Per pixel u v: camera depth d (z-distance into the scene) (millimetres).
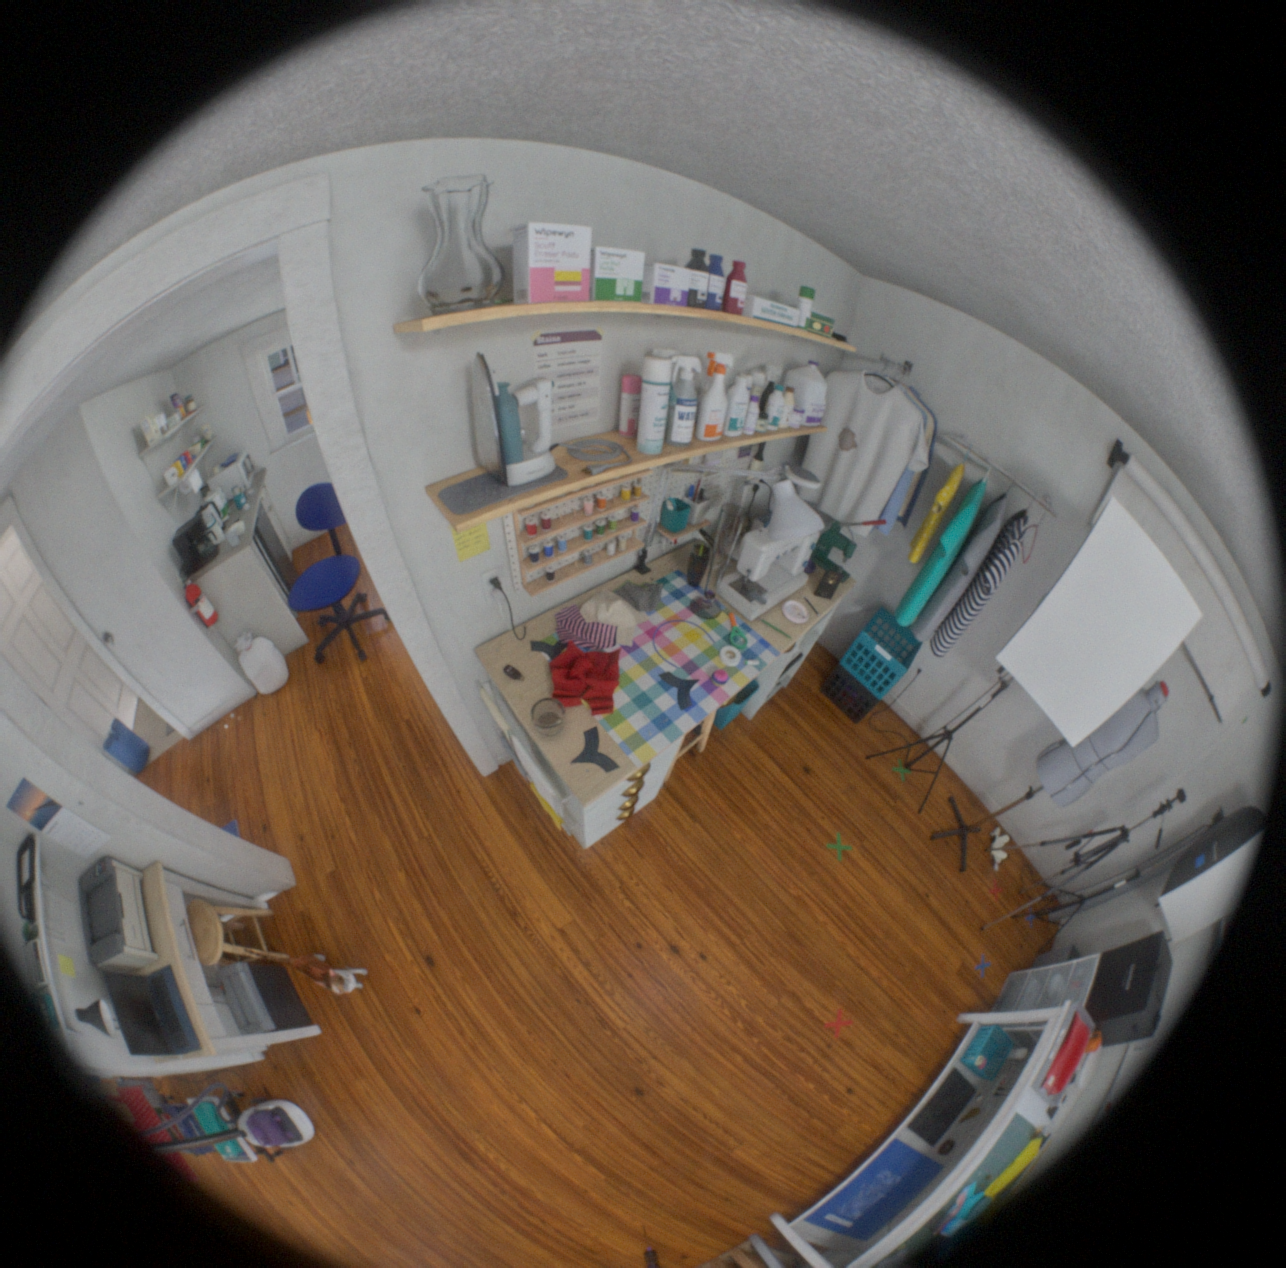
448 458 760
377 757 1787
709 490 1422
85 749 362
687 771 1855
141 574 977
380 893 1356
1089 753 714
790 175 330
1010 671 858
